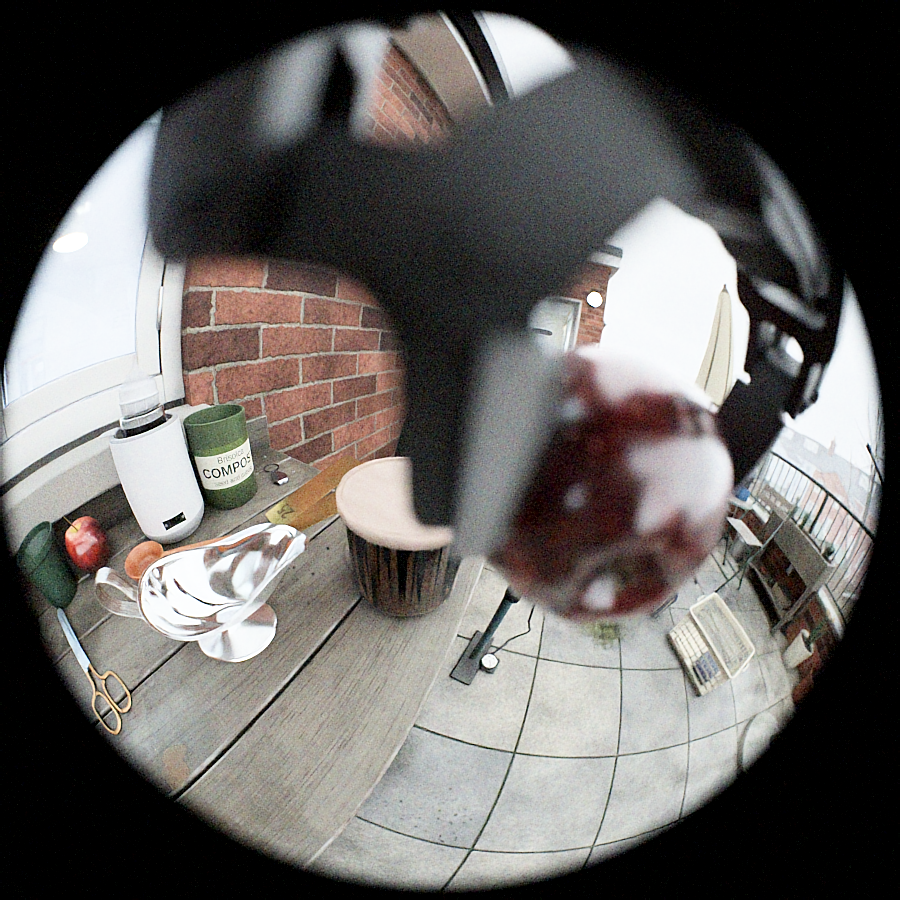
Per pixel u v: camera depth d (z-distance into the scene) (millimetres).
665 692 463
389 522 167
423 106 334
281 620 171
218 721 58
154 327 207
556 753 377
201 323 270
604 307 2413
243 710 79
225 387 362
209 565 145
